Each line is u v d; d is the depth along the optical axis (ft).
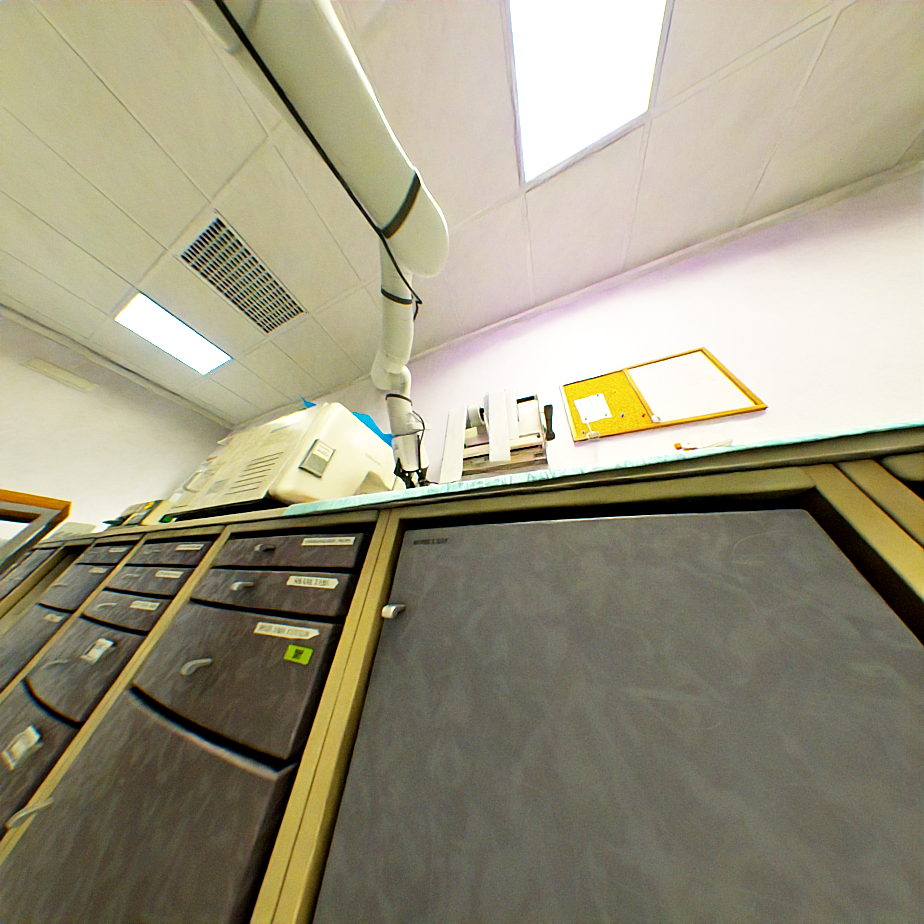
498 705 0.542
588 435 2.760
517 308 5.233
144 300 5.436
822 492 0.562
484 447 2.912
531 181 3.585
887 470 0.541
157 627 1.277
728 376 2.515
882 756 0.353
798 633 0.445
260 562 1.192
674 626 0.506
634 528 0.640
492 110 3.094
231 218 4.149
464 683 0.592
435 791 0.506
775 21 2.542
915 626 0.443
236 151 3.494
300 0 0.493
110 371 7.050
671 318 3.423
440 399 4.650
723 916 0.327
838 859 0.323
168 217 4.177
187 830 0.636
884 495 0.519
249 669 0.861
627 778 0.419
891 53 2.659
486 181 3.632
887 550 0.474
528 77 2.866
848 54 2.675
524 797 0.452
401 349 1.557
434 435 4.040
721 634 0.477
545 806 0.436
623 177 3.534
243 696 0.810
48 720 1.143
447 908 0.418
